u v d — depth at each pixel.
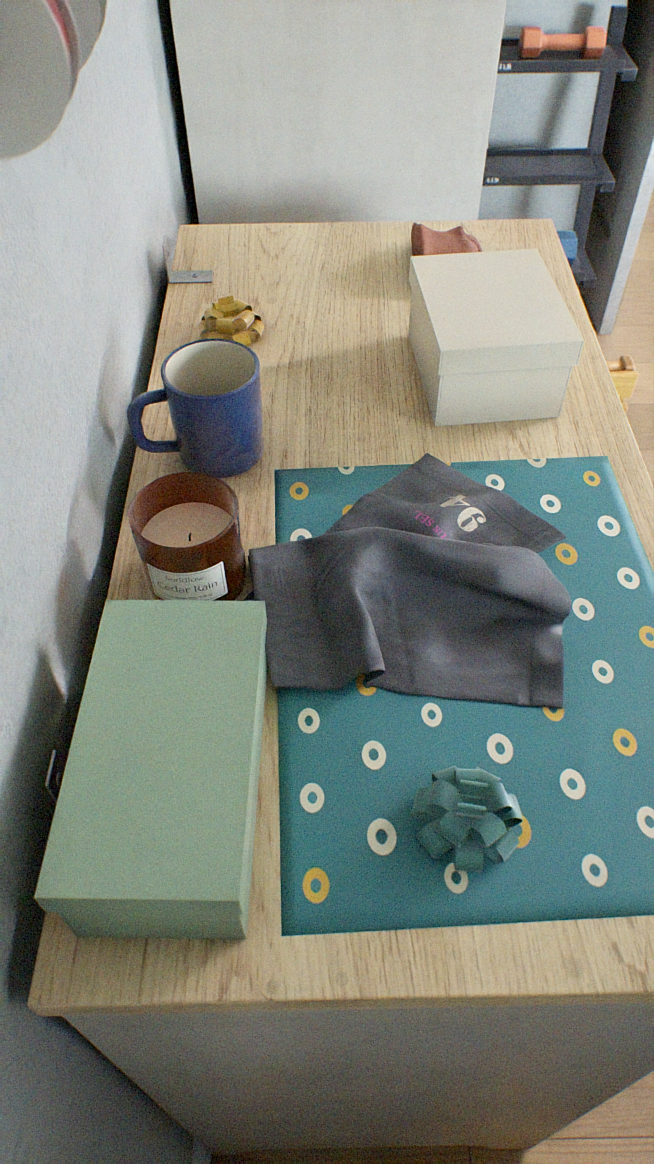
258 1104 0.817
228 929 0.472
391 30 1.010
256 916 0.495
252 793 0.485
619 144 2.199
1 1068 0.472
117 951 0.483
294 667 0.595
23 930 0.509
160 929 0.474
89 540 0.668
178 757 0.479
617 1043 0.621
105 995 0.468
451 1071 0.698
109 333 0.743
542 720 0.578
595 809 0.536
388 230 1.012
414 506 0.698
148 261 0.919
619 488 0.724
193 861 0.440
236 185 1.151
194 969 0.476
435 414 0.770
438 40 1.020
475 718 0.579
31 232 0.546
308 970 0.476
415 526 0.684
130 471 0.814
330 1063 0.661
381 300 0.915
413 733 0.572
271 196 1.164
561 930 0.489
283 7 0.990
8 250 0.505
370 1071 0.691
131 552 0.681
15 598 0.506
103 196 0.731
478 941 0.485
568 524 0.697
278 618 0.626
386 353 0.852
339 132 1.100
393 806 0.538
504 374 0.741
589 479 0.731
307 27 1.006
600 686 0.595
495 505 0.703
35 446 0.546
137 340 0.856
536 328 0.731
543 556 0.674
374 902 0.499
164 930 0.476
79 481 0.643
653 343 2.382
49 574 0.569
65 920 0.465
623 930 0.488
